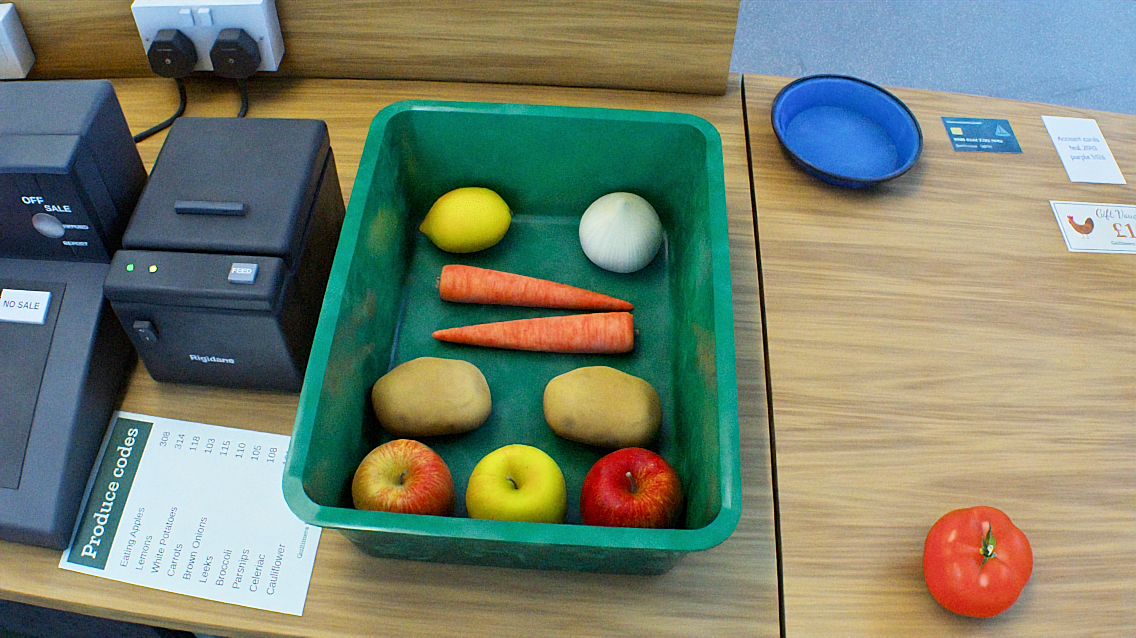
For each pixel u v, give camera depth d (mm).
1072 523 741
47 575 675
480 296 833
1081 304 884
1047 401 814
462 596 693
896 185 969
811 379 822
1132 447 786
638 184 882
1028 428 797
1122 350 852
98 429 739
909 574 714
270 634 670
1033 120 1048
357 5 955
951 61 2546
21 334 725
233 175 754
